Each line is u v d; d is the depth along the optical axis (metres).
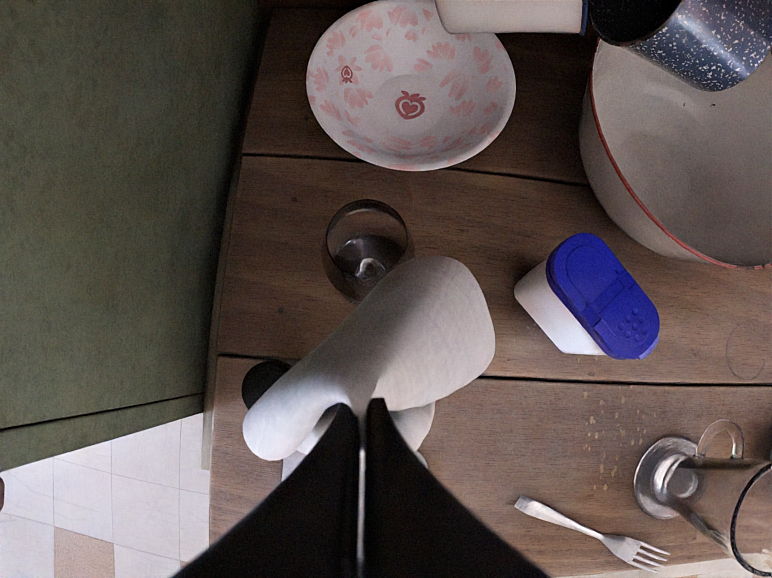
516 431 0.411
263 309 0.418
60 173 0.197
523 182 0.441
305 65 0.450
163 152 0.311
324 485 0.079
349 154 0.439
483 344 0.225
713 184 0.434
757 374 0.424
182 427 1.243
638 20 0.277
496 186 0.440
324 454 0.091
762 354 0.427
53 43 0.170
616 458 0.408
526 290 0.380
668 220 0.435
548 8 0.217
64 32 0.176
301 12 0.460
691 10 0.199
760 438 0.415
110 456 1.221
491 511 0.400
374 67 0.431
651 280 0.433
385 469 0.085
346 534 0.067
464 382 0.208
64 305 0.213
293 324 0.417
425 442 0.407
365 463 0.089
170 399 0.361
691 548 0.398
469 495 0.402
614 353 0.303
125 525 1.194
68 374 0.218
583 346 0.353
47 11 0.162
